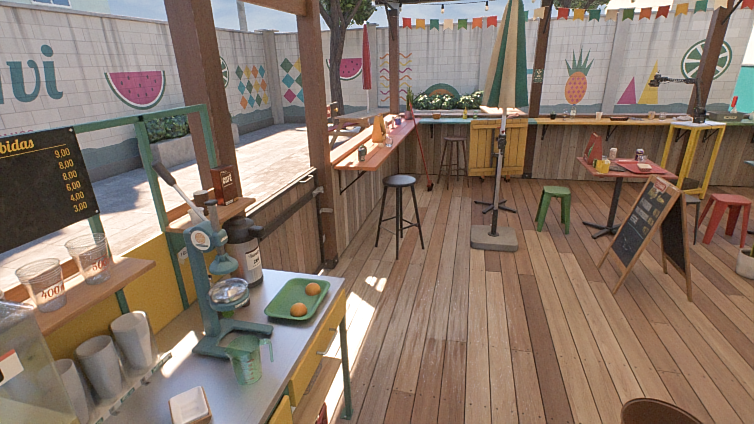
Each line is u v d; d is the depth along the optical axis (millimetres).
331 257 3504
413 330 2703
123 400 1146
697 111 4580
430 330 2697
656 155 5450
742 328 2614
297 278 1738
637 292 3047
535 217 4403
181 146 7661
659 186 2879
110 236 4430
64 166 1065
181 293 1550
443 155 5708
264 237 2410
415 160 6363
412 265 3565
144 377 1216
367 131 4726
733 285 3096
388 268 3528
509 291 3118
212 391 1176
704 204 4756
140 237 4367
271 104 12250
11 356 553
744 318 2711
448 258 3669
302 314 1506
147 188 6172
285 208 2727
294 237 2911
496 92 3346
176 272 1514
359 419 2042
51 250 4120
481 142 4667
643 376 2253
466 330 2685
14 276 3614
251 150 8716
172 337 1419
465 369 2349
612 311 2832
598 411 2044
